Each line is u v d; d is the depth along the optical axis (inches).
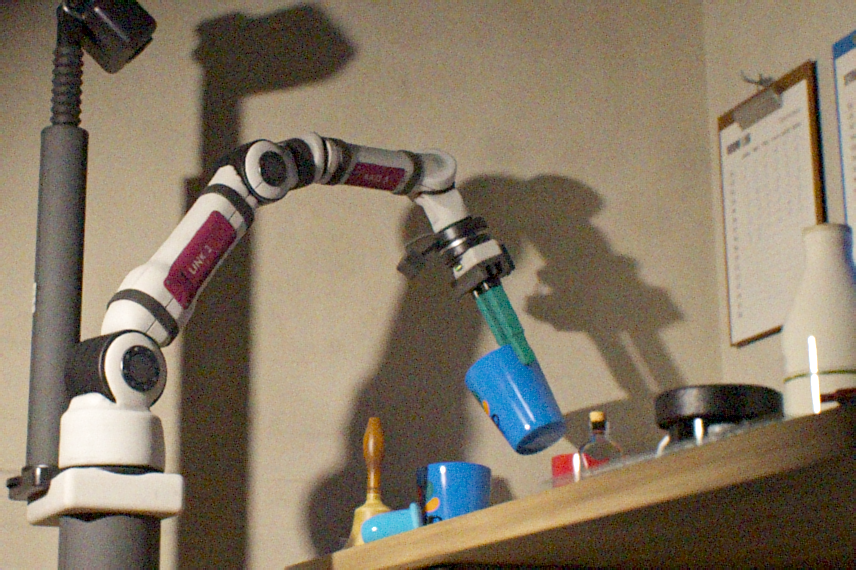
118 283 85.02
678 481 46.03
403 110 90.87
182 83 88.36
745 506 47.38
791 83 86.01
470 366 88.25
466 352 88.38
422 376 87.52
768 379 86.99
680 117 94.64
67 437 67.73
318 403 85.90
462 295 82.87
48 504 67.94
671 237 92.72
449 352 88.17
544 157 92.12
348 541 77.68
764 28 89.99
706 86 95.50
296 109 89.47
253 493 84.03
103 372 67.64
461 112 91.63
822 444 39.60
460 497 80.43
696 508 48.01
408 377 87.33
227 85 88.90
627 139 93.55
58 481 66.69
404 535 66.77
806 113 84.38
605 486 50.23
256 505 83.92
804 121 84.49
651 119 94.19
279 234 87.59
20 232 84.50
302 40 90.50
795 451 40.66
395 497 85.64
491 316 82.07
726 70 93.52
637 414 89.75
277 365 85.89
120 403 67.68
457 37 92.66
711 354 91.58
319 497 84.75
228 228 73.41
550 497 53.90
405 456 86.28
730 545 57.63
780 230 85.87
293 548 83.83
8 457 81.72
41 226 73.74
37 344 72.39
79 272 73.46
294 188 77.19
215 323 85.67
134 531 66.33
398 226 89.20
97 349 68.14
